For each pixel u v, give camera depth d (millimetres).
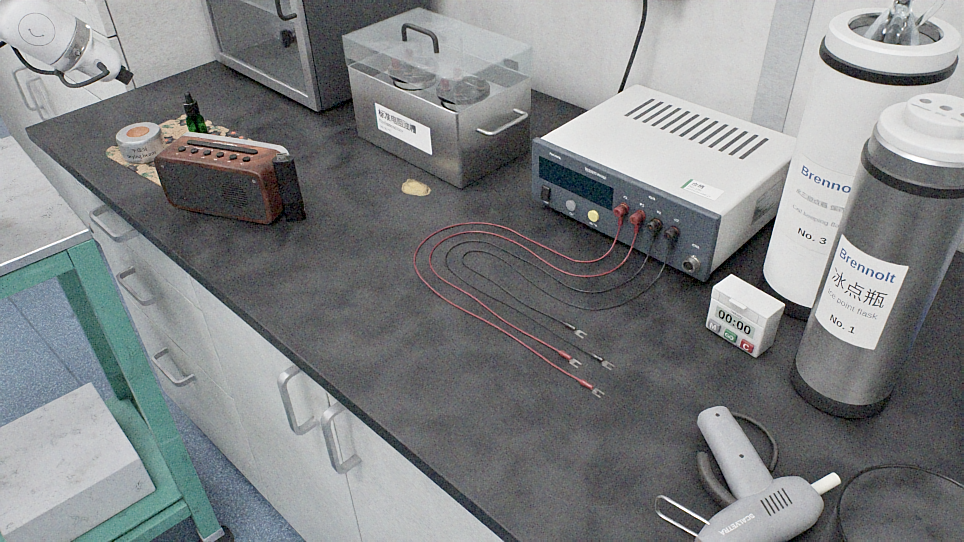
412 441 764
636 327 883
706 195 906
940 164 586
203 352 1325
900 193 612
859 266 669
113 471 1330
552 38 1300
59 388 1926
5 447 1379
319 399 994
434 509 886
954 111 597
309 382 990
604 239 1019
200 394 1510
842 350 723
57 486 1309
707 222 878
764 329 810
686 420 774
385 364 849
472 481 724
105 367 1537
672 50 1142
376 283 961
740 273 954
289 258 1008
